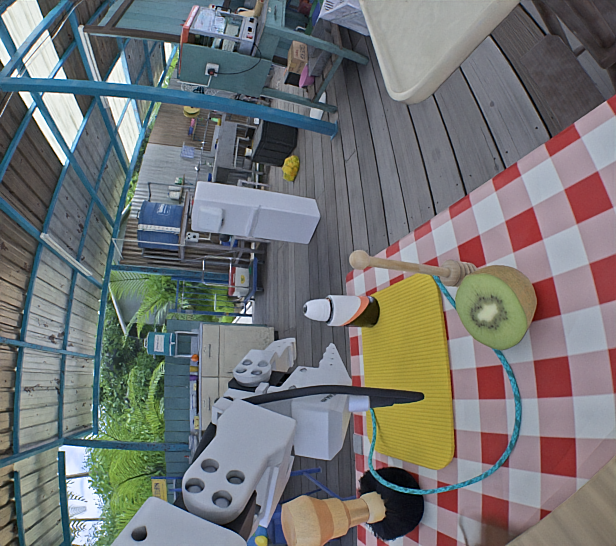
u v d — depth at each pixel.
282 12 1.715
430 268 0.205
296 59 2.188
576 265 0.144
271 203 2.364
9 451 1.796
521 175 0.181
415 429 0.255
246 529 0.089
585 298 0.137
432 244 0.268
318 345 2.318
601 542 0.087
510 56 0.846
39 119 2.131
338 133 2.279
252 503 0.090
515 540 0.132
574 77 0.428
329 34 1.896
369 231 1.764
